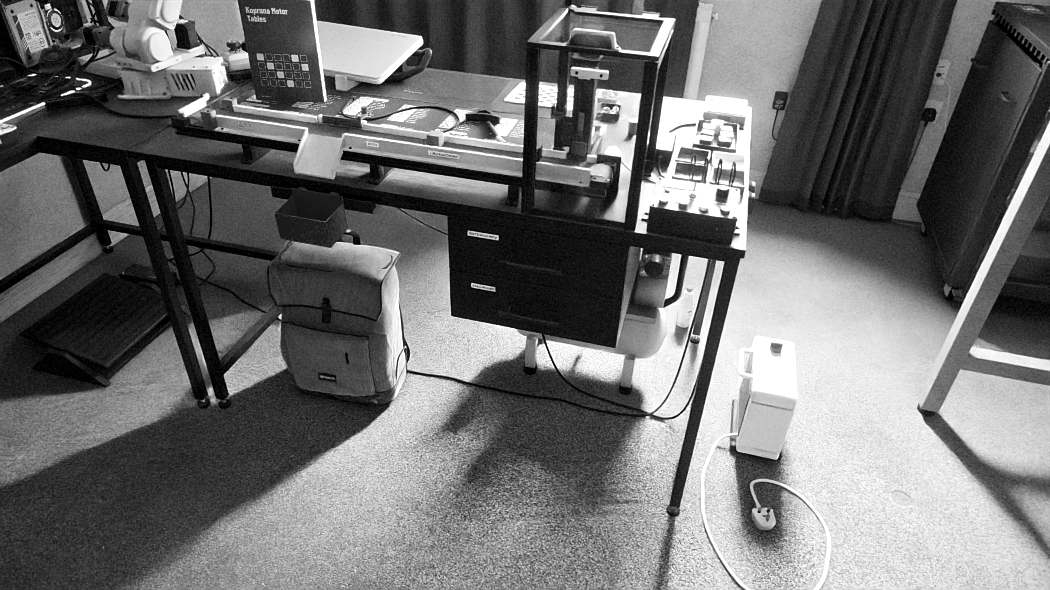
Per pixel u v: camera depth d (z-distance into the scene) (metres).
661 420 1.934
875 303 2.417
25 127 1.559
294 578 1.517
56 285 2.358
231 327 2.206
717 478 1.775
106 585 1.491
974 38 2.502
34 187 2.237
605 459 1.815
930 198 2.646
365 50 1.866
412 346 2.157
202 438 1.831
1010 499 1.749
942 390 1.921
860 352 2.199
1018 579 1.568
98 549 1.560
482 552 1.583
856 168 2.724
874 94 2.624
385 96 1.769
